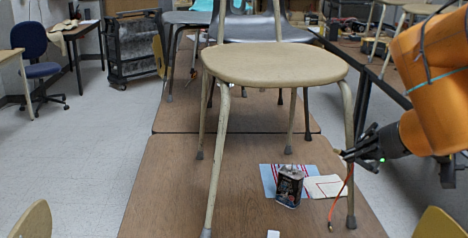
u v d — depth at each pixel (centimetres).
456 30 46.5
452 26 47.2
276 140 145.0
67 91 450.0
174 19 173.2
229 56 98.6
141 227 100.7
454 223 92.7
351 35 317.7
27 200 241.4
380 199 225.7
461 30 45.8
